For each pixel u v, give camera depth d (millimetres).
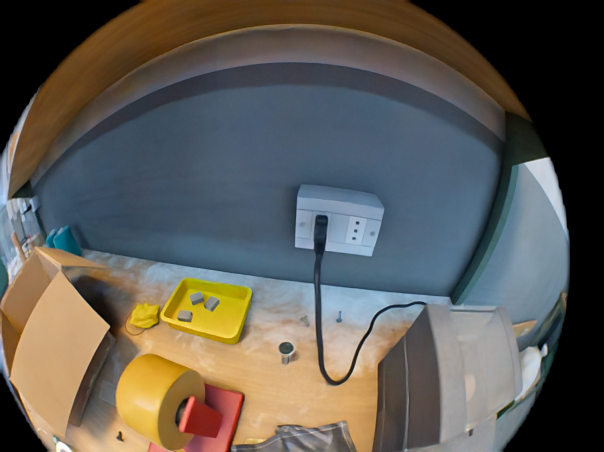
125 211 410
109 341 288
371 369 281
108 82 156
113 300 385
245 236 396
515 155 94
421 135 204
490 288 328
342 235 291
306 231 299
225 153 295
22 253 447
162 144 292
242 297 391
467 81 85
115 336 314
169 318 322
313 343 327
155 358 162
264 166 301
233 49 168
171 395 131
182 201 368
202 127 268
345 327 347
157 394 120
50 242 407
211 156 301
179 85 214
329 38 137
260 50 169
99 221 454
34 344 95
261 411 242
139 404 110
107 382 235
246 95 226
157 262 486
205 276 448
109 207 411
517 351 88
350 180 287
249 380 280
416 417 124
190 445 175
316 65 177
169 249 462
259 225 374
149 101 231
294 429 211
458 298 334
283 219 357
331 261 394
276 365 300
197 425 145
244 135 271
